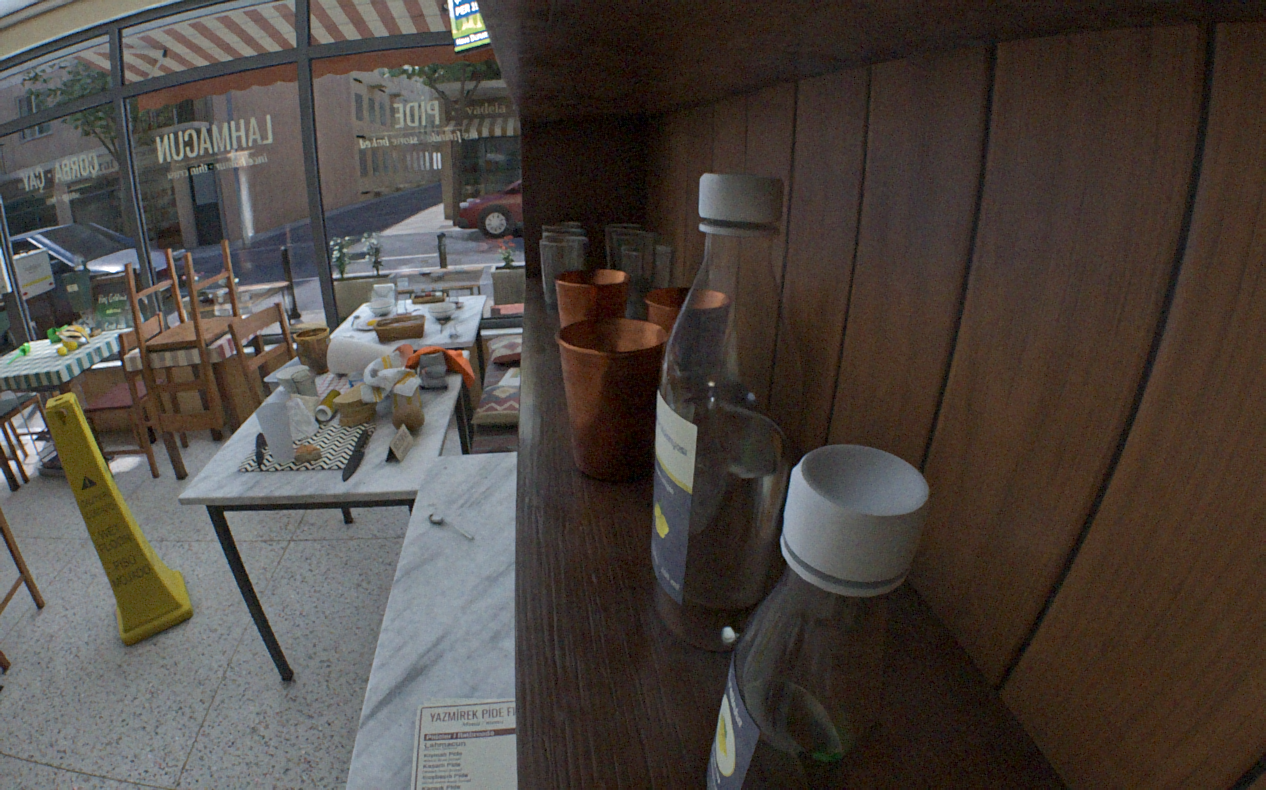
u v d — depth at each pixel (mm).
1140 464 140
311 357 1848
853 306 325
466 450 2223
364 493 1224
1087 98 142
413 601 755
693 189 644
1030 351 189
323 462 1329
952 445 242
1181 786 106
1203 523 115
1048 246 174
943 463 249
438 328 2394
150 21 2098
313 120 2552
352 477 1279
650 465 392
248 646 1605
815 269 369
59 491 2303
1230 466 107
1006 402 205
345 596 1884
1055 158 163
